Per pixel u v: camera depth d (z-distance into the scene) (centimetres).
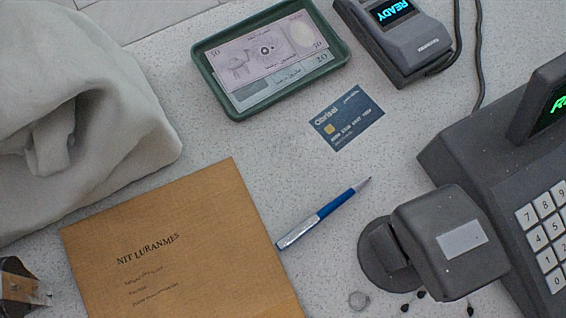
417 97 62.1
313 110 60.6
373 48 61.8
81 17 46.5
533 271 49.7
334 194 57.0
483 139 51.2
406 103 61.7
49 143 40.4
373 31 60.8
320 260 54.3
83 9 167.9
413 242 40.0
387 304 53.1
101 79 37.4
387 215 55.7
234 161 57.6
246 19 62.6
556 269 50.0
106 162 42.7
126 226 53.7
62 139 40.4
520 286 50.4
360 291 53.4
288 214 55.8
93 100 41.2
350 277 53.9
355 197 57.0
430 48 58.9
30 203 43.8
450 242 38.7
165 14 169.2
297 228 53.9
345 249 54.9
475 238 39.0
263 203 56.1
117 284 51.6
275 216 55.6
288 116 60.1
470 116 52.1
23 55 36.8
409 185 58.0
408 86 62.5
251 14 64.8
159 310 51.0
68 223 54.0
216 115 59.5
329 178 57.6
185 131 58.5
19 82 35.5
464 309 53.4
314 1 66.1
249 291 52.2
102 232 53.4
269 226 55.2
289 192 56.7
